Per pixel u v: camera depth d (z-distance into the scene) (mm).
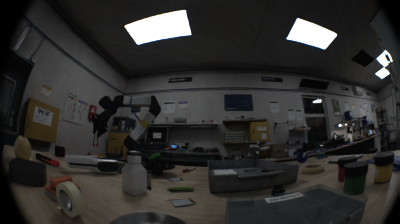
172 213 187
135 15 1456
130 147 631
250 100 2788
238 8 1447
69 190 85
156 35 1968
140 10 1386
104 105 602
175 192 305
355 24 756
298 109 2621
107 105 606
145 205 202
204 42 2237
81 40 1421
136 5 1277
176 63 2898
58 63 1033
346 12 697
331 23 1104
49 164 191
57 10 540
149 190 294
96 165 314
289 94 2736
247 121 2568
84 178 237
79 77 1591
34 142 618
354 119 2115
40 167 100
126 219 116
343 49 1500
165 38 2068
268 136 2315
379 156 77
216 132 2684
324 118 2589
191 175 533
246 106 2762
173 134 2755
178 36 2047
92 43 1647
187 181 429
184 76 3089
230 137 2380
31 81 540
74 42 1265
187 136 2717
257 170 577
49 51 769
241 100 2806
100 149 2186
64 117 1289
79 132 1642
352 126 2254
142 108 2985
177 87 3029
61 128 1218
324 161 482
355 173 107
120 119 2443
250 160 691
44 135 745
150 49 2337
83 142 1722
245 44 2222
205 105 2852
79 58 1498
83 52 1563
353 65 1777
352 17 685
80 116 1677
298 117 2575
